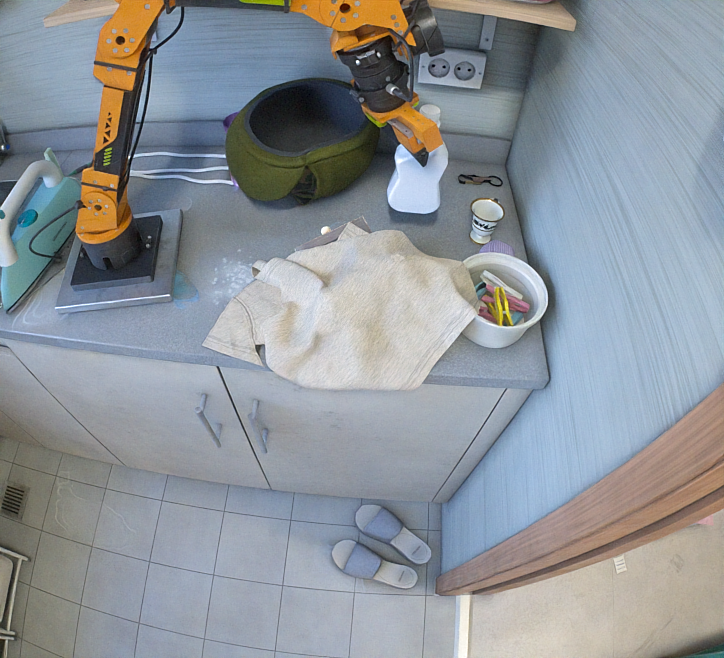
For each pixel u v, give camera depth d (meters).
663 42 0.356
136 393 0.844
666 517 0.445
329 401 0.788
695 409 0.305
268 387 0.766
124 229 0.677
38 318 0.688
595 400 0.507
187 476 1.268
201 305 0.714
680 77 0.338
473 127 0.907
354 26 0.462
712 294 0.310
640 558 1.210
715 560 1.162
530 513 0.654
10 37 0.741
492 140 0.911
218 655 1.052
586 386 0.535
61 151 0.980
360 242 0.687
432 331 0.658
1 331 0.675
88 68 0.826
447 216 0.849
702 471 0.288
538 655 1.052
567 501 0.537
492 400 0.749
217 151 0.959
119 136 0.540
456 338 0.689
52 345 0.689
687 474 0.300
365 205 0.859
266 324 0.662
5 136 0.939
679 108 0.347
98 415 0.969
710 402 0.287
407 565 1.241
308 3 0.440
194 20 0.755
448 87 0.842
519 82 0.814
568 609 1.133
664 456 0.337
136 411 0.916
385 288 0.637
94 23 0.744
